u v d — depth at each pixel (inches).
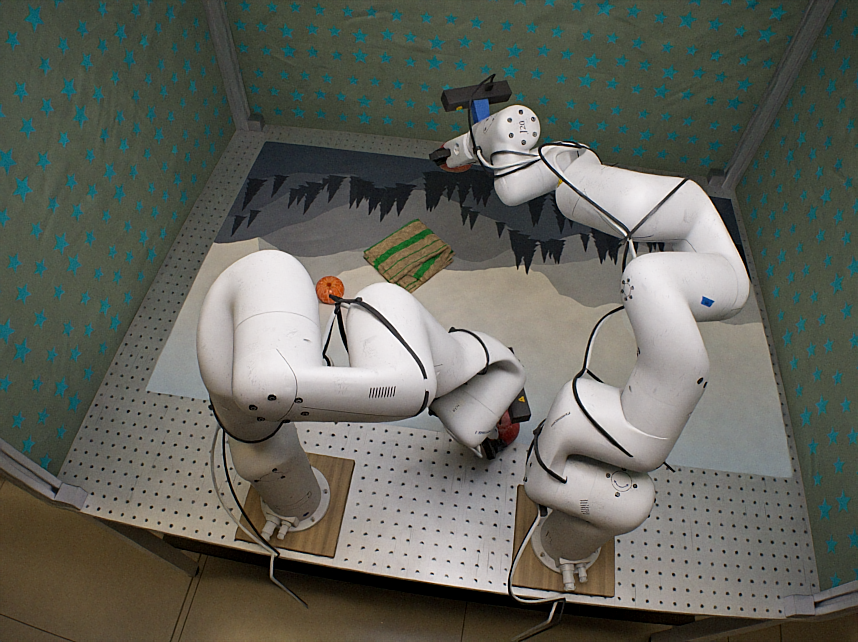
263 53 57.61
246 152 62.30
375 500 40.33
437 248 52.50
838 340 39.44
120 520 38.74
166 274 51.98
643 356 24.63
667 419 24.89
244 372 19.11
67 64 35.71
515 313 50.16
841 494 36.30
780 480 41.36
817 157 44.63
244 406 19.55
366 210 57.19
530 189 34.79
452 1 50.48
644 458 26.08
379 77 58.23
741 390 45.97
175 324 48.71
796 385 44.29
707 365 23.70
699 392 24.28
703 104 54.65
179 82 50.65
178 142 52.33
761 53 49.14
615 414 26.20
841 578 34.42
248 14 54.13
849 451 36.27
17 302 34.60
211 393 23.89
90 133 39.51
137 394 44.69
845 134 40.76
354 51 56.13
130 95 43.57
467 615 62.41
